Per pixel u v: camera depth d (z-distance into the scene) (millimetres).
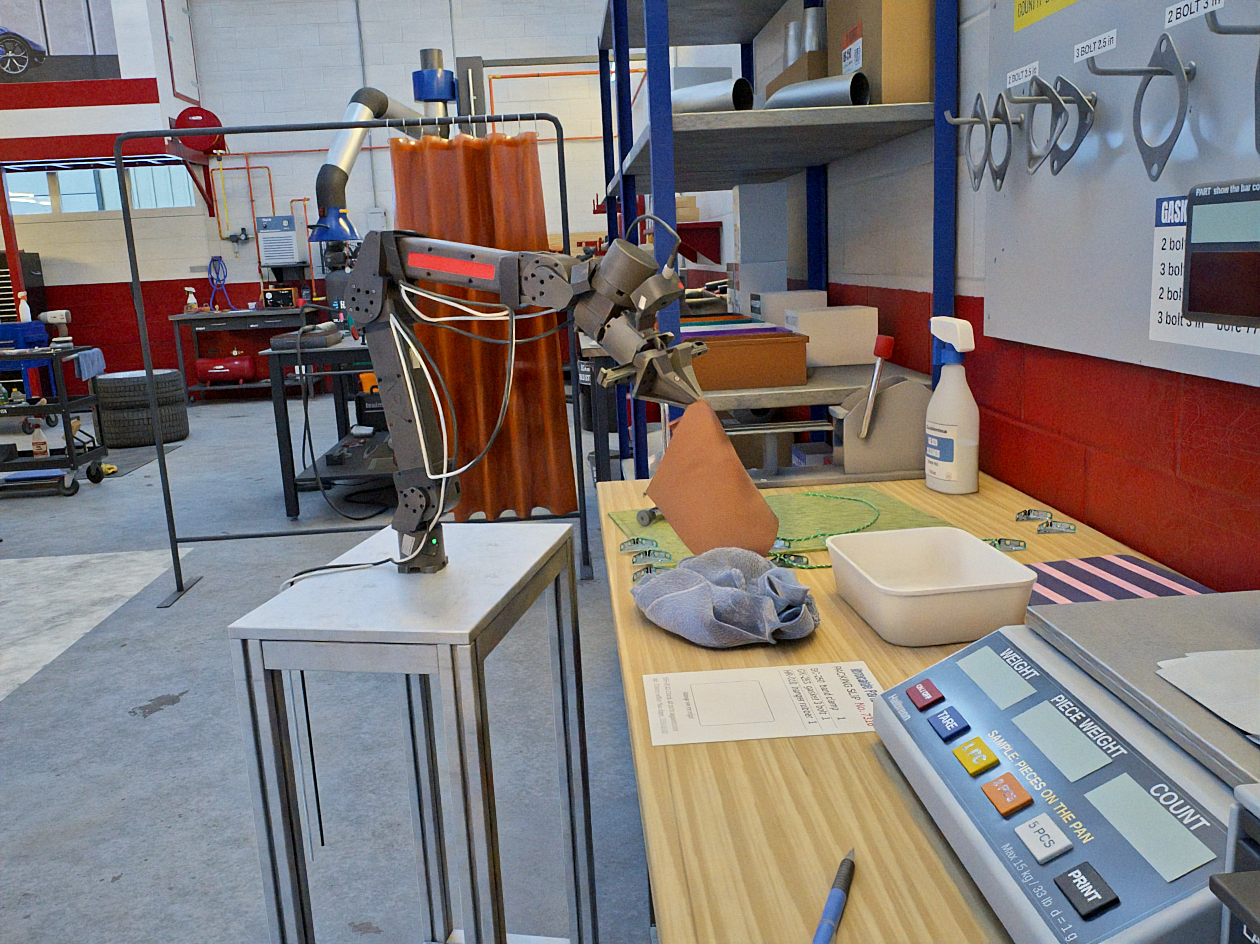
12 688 3419
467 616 1240
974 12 1637
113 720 3130
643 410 2711
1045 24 1363
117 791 2695
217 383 10787
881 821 693
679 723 850
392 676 3356
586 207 10817
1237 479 1056
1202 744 567
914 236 1980
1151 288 1154
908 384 1653
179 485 6592
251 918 2137
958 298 1777
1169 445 1173
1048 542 1296
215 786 2695
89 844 2449
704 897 622
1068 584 1132
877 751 788
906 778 747
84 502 6232
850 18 1896
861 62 1842
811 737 816
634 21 3009
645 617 1103
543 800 2542
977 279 1690
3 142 9299
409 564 1417
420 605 1288
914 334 2014
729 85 1745
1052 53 1348
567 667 1654
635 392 1215
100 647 3758
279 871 1310
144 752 2909
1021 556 1245
